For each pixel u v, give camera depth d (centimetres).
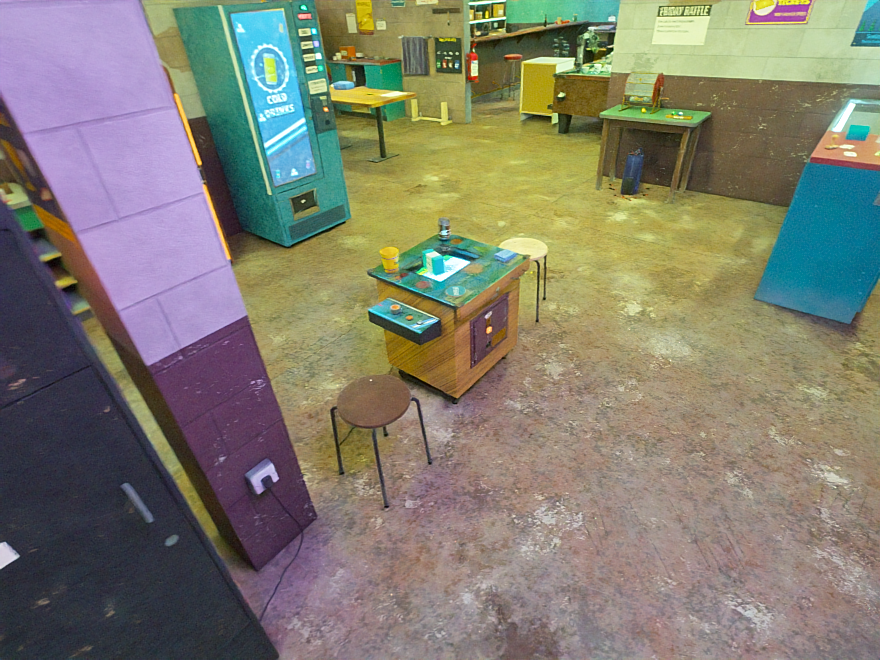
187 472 175.8
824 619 164.4
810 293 304.5
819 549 184.3
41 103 92.4
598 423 242.1
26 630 92.8
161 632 119.2
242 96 355.8
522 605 172.8
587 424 241.9
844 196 270.6
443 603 174.7
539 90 747.8
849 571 177.0
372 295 355.6
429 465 225.8
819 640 159.3
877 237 270.2
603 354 286.6
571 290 347.9
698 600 171.3
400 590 179.2
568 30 1102.1
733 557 183.3
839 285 292.6
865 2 358.6
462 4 694.0
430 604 174.6
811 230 288.1
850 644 158.0
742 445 226.5
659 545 188.6
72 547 94.3
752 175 456.8
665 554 185.6
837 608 167.0
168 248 119.9
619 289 345.8
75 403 85.8
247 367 150.8
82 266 116.6
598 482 213.6
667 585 176.1
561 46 869.6
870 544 184.9
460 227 449.2
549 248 404.7
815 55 389.5
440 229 262.6
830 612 166.1
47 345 79.4
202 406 142.9
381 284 240.7
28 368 78.5
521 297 343.3
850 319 297.6
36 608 92.9
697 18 425.7
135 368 138.9
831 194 273.8
